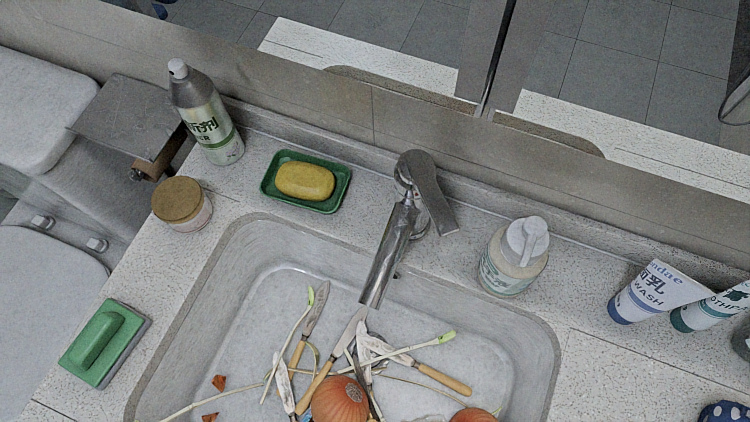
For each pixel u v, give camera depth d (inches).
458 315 27.89
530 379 25.91
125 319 23.56
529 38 7.24
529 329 25.62
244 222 27.31
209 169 27.84
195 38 23.95
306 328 29.32
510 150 21.89
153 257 25.72
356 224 26.19
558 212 24.03
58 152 30.10
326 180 26.20
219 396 26.01
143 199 39.95
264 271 30.92
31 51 33.28
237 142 27.13
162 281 25.16
